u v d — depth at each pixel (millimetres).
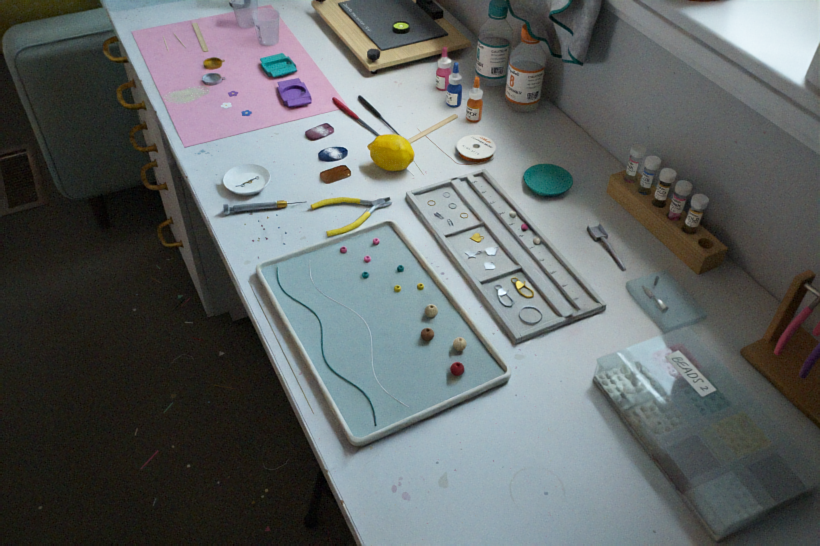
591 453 795
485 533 730
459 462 784
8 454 1630
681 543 727
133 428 1681
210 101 1250
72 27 1736
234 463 1624
